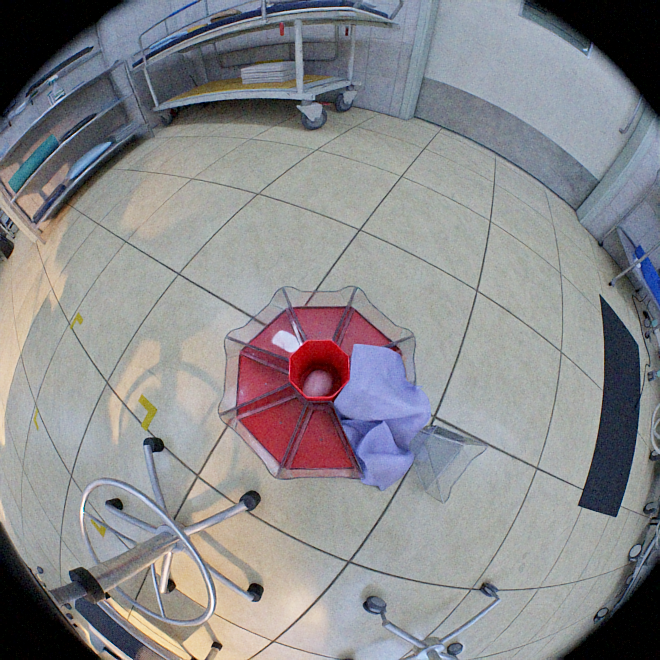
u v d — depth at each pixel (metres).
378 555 0.419
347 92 0.992
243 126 1.058
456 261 0.703
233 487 0.471
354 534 0.441
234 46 0.813
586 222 0.888
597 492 0.403
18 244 0.874
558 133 0.642
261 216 0.744
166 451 0.487
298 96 0.787
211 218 0.745
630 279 0.822
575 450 0.485
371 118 1.114
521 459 0.494
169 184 0.846
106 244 0.725
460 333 0.616
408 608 0.345
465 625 0.230
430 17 0.345
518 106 0.684
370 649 0.274
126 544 0.362
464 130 1.089
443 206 0.799
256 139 0.974
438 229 0.750
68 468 0.414
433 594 0.360
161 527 0.356
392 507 0.465
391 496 0.475
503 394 0.558
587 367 0.588
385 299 0.643
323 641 0.295
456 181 0.880
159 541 0.303
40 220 0.672
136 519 0.364
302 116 0.907
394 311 0.631
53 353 0.549
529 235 0.795
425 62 0.732
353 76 0.966
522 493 0.456
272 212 0.751
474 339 0.611
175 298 0.632
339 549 0.426
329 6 0.267
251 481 0.479
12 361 0.507
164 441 0.495
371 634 0.306
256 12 0.299
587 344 0.622
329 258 0.684
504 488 0.467
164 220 0.753
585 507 0.391
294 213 0.749
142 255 0.692
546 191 1.006
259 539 0.427
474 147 1.082
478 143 1.126
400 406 0.422
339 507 0.465
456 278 0.683
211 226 0.730
